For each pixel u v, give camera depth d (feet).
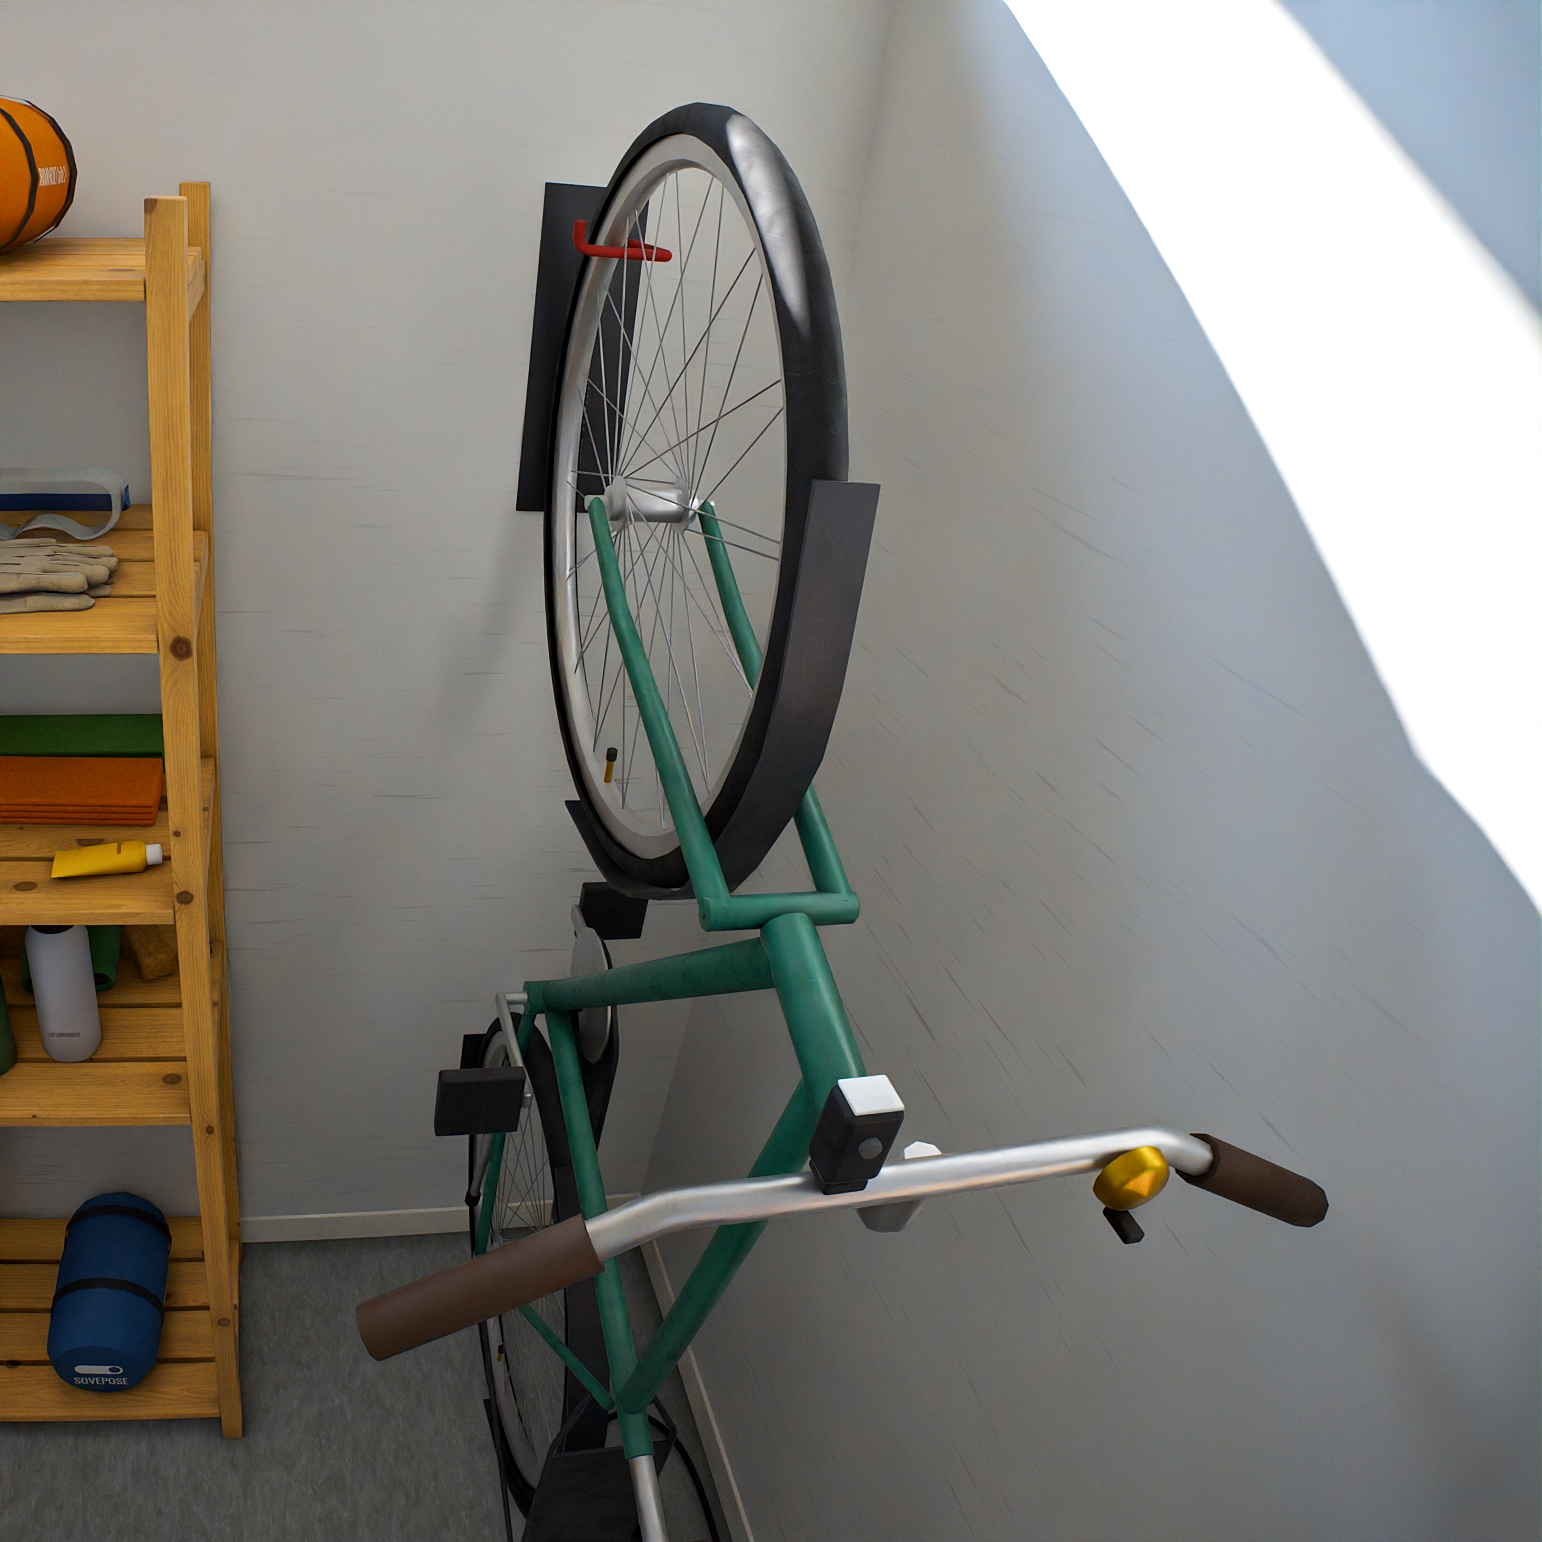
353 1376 5.699
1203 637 2.456
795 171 3.914
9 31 3.417
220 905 5.012
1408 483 1.913
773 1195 1.717
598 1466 3.562
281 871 5.170
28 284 2.671
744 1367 5.000
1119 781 2.755
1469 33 1.782
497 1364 5.409
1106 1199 1.778
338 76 3.612
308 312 3.995
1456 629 1.827
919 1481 3.481
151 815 4.037
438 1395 5.623
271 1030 5.642
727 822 2.624
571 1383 3.812
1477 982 1.783
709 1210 1.698
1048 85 2.885
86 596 3.336
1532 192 1.691
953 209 3.404
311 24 3.521
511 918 5.457
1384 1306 1.928
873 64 3.745
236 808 4.979
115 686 4.628
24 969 4.585
